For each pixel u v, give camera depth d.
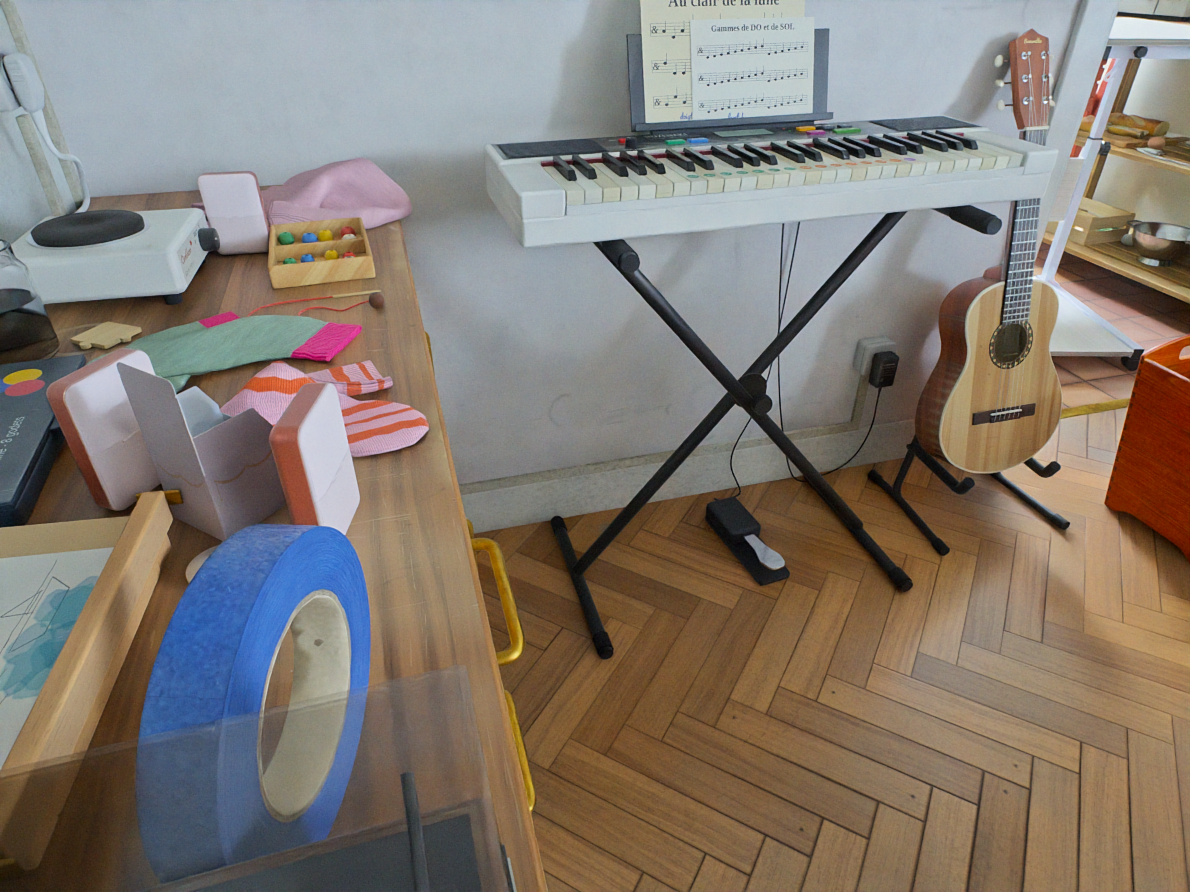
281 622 0.255
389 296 0.773
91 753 0.335
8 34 0.949
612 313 1.429
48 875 0.291
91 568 0.405
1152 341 2.391
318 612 0.310
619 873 1.013
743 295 1.488
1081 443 1.897
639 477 1.642
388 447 0.532
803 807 1.091
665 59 1.141
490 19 1.115
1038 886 1.001
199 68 1.049
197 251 0.794
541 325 1.401
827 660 1.317
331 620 0.313
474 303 1.342
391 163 1.182
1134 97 2.937
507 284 1.340
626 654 1.326
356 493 0.471
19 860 0.278
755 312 1.517
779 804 1.095
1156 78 2.845
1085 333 2.272
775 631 1.372
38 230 0.736
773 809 1.089
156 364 0.614
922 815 1.082
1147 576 1.496
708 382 1.577
